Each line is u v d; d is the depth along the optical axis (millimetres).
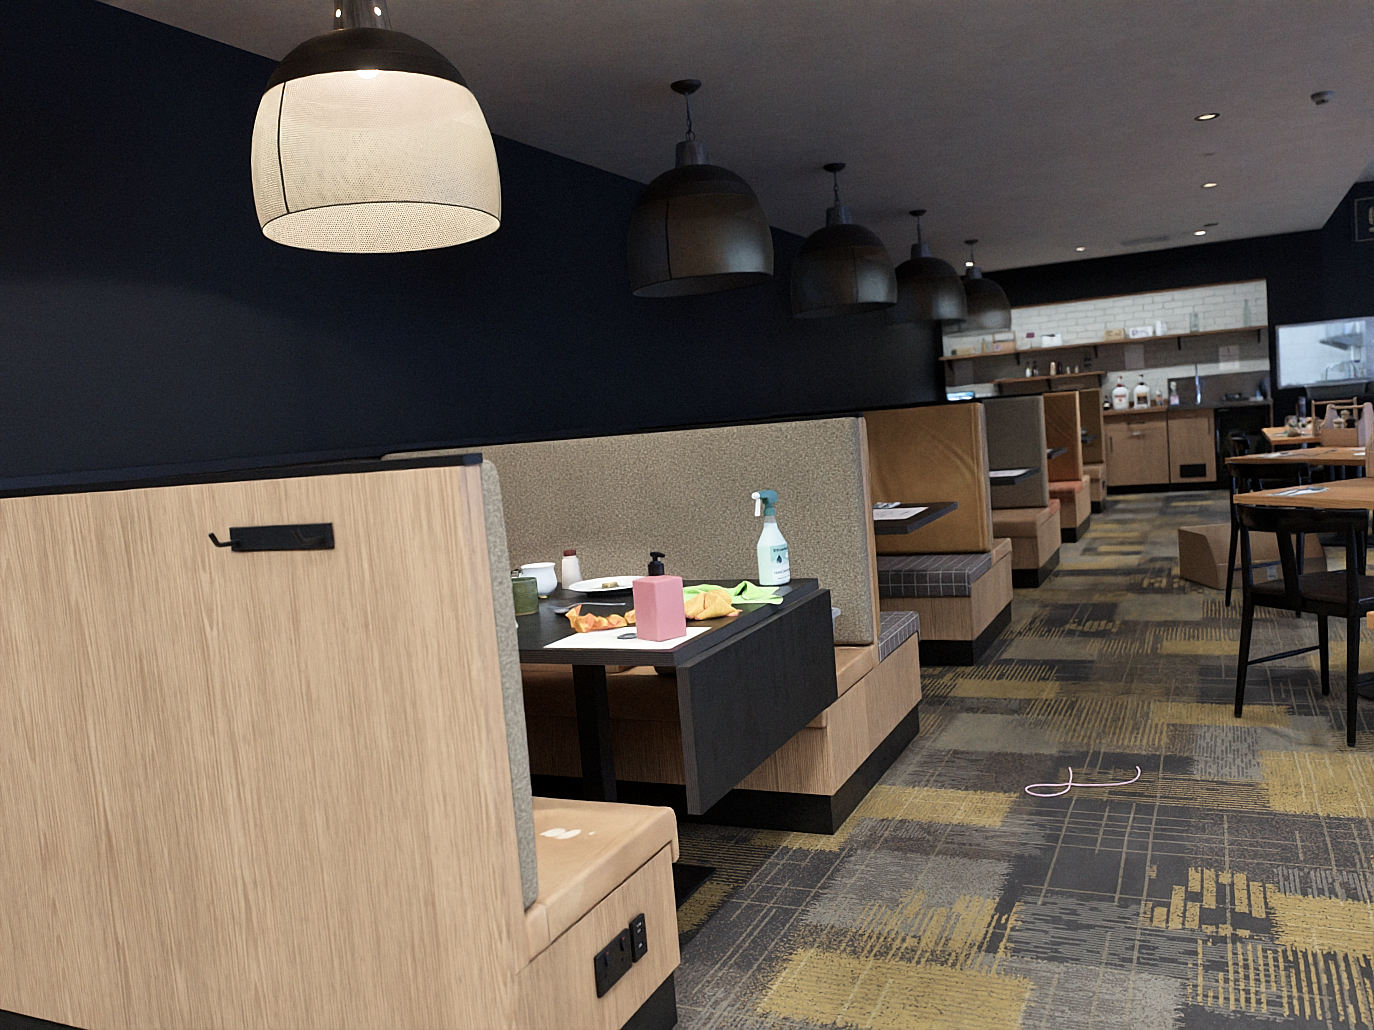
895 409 5425
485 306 5077
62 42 3244
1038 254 11602
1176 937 2398
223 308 3733
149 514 1922
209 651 1897
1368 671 4334
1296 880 2618
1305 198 9297
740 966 2432
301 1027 1905
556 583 3065
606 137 5437
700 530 3670
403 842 1761
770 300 8351
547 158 5605
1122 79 5176
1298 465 5326
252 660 1857
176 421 3547
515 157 5346
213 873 1955
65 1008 2176
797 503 3516
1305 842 2823
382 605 1726
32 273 3133
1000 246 10715
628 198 6371
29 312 3121
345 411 4236
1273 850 2791
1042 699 4326
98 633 2012
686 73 4537
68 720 2075
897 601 5050
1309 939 2343
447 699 1692
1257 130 6516
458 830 1712
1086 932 2453
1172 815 3069
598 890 1940
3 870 2211
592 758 2806
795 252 8896
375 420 4384
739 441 3587
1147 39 4601
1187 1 4177
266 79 3945
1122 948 2371
